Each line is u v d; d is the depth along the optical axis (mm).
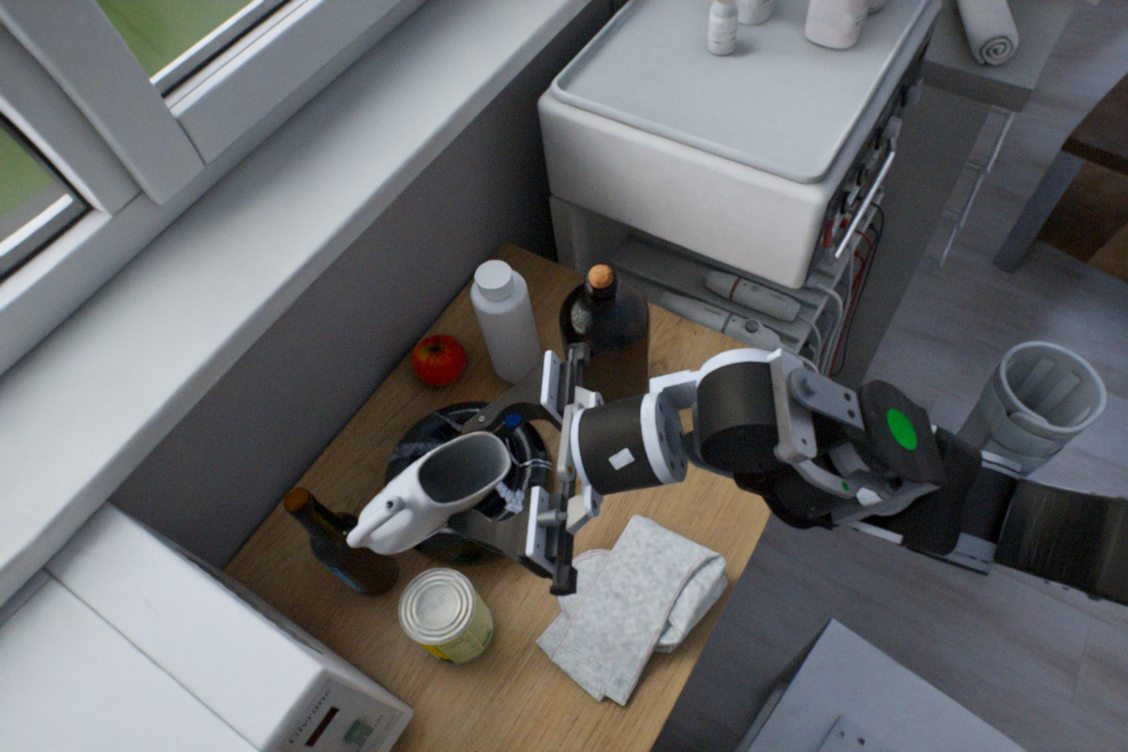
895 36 878
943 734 967
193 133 688
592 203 959
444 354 914
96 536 596
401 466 824
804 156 780
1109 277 1901
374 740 669
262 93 735
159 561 580
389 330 956
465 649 731
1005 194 2082
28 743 517
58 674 539
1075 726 1369
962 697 1409
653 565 772
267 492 883
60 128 605
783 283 879
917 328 1867
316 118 804
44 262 652
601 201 946
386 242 875
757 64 867
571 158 912
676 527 831
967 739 961
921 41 889
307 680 523
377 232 854
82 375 644
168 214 726
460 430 862
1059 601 1486
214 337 653
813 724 990
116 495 687
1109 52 2360
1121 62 2329
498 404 498
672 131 801
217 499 812
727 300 1123
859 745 961
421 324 1015
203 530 813
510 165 1040
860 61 857
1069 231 1789
